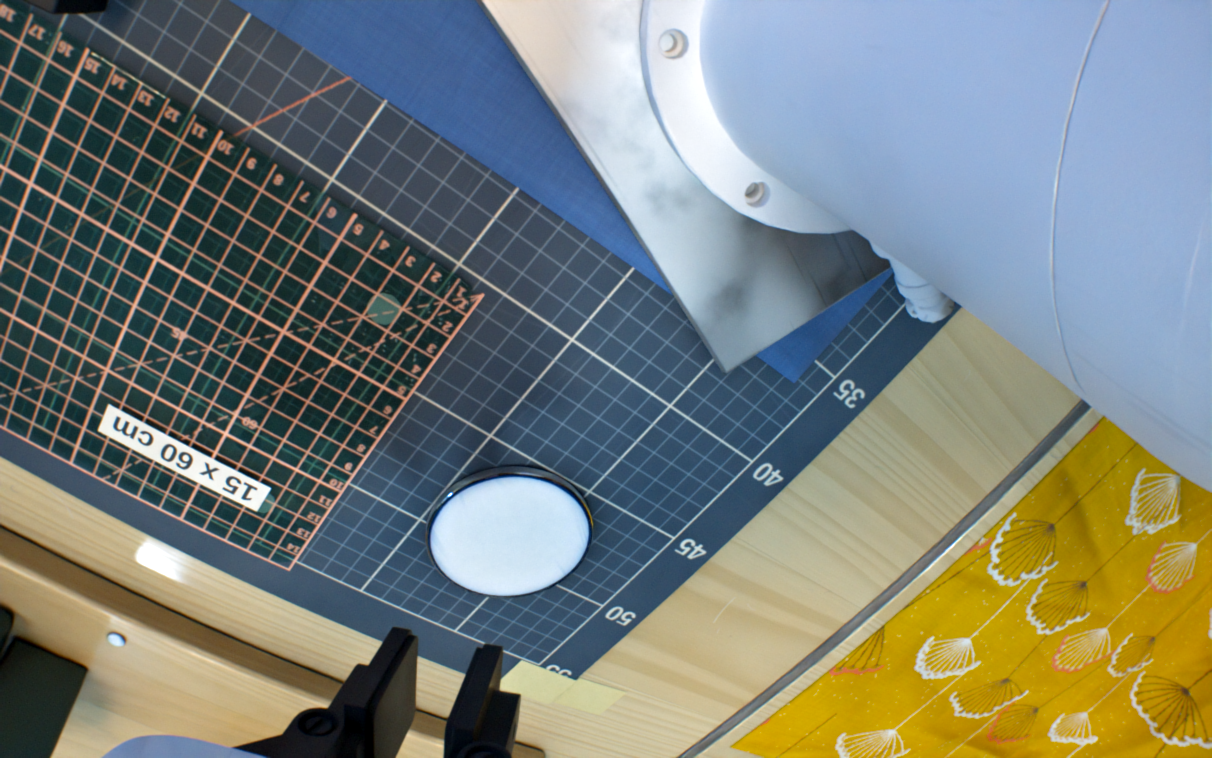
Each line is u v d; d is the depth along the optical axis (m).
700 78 0.202
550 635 0.338
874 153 0.118
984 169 0.088
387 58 0.202
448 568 0.299
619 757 0.411
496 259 0.241
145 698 0.300
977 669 0.442
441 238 0.234
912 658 0.415
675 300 0.260
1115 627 0.464
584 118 0.212
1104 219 0.069
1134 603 0.452
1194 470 0.074
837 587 0.364
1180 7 0.057
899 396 0.306
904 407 0.310
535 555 0.303
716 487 0.309
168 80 0.191
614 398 0.277
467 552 0.296
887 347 0.288
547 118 0.220
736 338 0.261
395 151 0.217
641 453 0.292
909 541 0.357
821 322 0.275
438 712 0.361
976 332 0.296
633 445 0.290
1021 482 0.353
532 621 0.331
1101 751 0.532
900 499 0.339
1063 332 0.086
